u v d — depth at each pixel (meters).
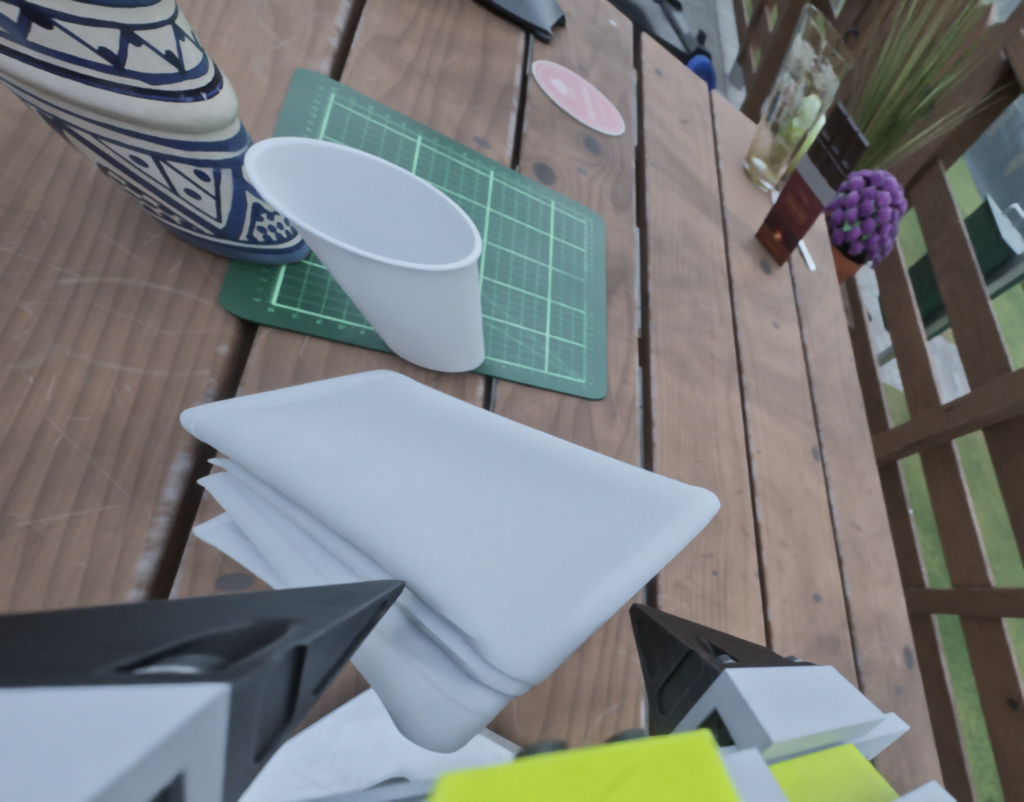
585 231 0.315
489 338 0.246
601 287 0.308
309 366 0.194
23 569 0.134
